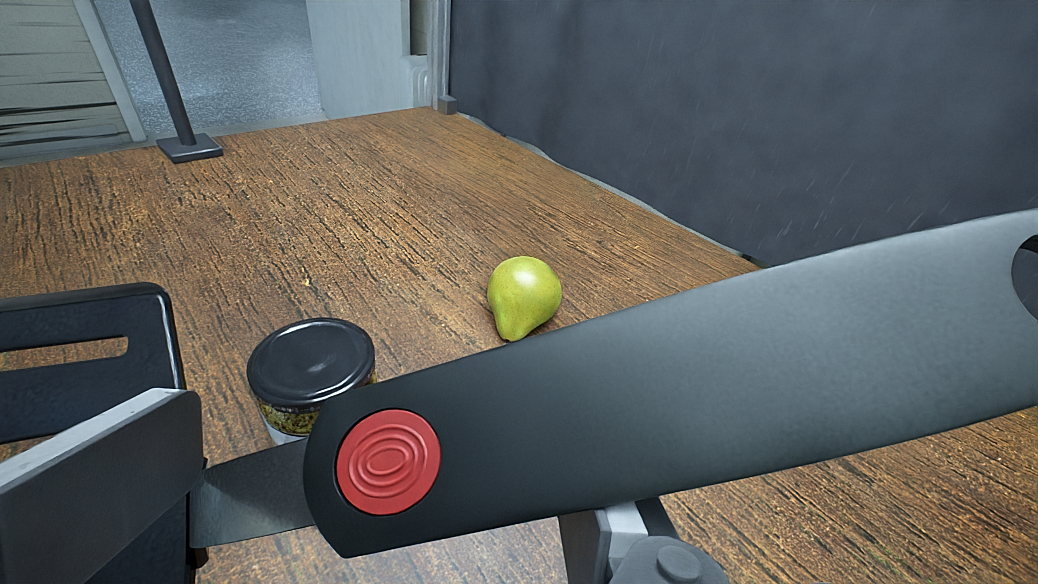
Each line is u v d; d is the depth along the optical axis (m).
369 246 0.493
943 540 0.320
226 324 0.378
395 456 0.074
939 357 0.055
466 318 0.426
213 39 3.567
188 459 0.090
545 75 0.723
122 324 0.122
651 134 0.633
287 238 0.482
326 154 0.652
